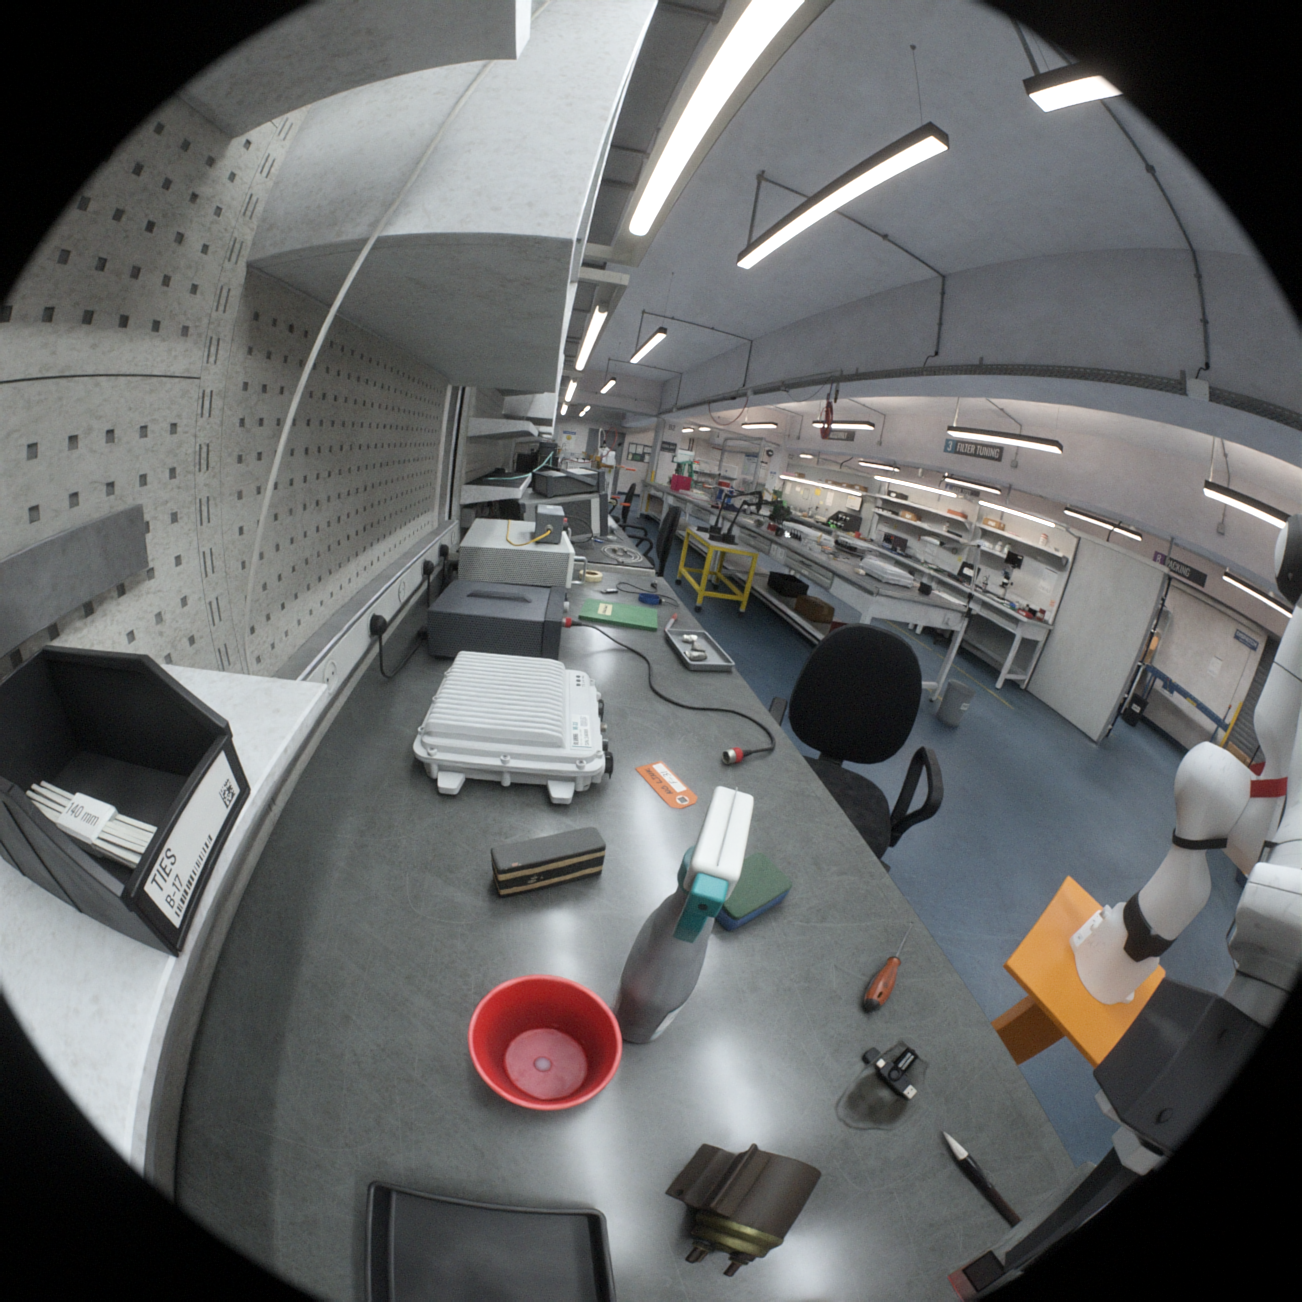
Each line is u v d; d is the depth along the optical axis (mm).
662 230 2213
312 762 506
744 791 650
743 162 1274
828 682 1438
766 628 4096
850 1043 285
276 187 140
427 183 196
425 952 326
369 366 535
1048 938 391
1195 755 247
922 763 1246
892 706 1364
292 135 106
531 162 207
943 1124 175
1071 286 922
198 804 112
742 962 381
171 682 124
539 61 136
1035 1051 317
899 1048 271
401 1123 164
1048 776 2307
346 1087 173
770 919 437
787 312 3344
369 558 733
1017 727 3007
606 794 599
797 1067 266
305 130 111
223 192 92
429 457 1044
